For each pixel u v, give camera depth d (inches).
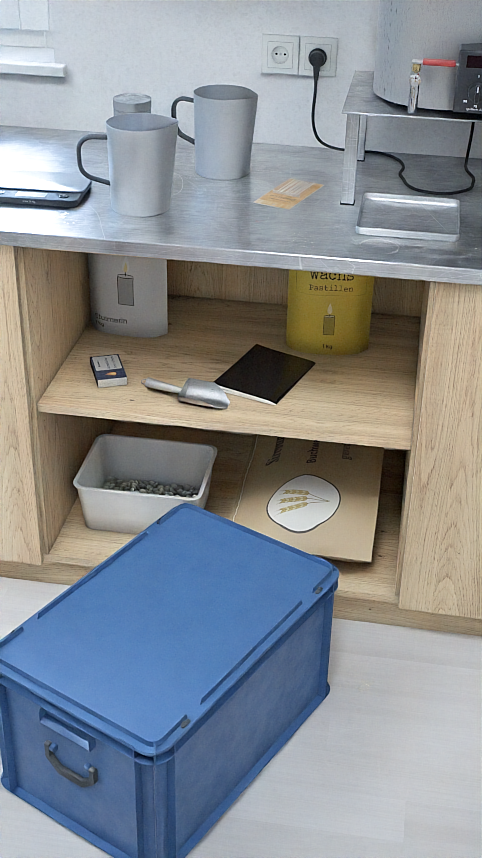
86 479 105.54
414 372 100.13
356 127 87.51
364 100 89.50
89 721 73.64
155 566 87.53
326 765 87.13
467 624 99.63
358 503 99.98
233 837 81.26
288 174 96.83
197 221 87.02
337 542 98.02
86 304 105.94
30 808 83.11
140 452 109.89
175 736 72.68
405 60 85.32
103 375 96.93
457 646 98.90
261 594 84.91
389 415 93.66
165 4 100.02
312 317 100.81
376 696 93.53
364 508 99.69
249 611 83.23
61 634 80.71
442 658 97.56
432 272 80.75
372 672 95.93
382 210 89.61
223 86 95.92
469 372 85.11
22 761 82.15
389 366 101.00
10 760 82.43
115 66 103.53
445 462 89.39
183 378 98.39
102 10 101.18
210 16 99.91
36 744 79.96
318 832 81.77
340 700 93.06
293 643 85.19
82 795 79.26
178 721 73.15
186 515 93.34
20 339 90.10
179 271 111.77
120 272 101.94
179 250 83.10
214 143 93.65
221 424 92.24
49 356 96.34
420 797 84.66
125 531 104.58
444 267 80.44
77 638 80.38
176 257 83.43
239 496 105.20
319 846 80.74
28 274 88.87
